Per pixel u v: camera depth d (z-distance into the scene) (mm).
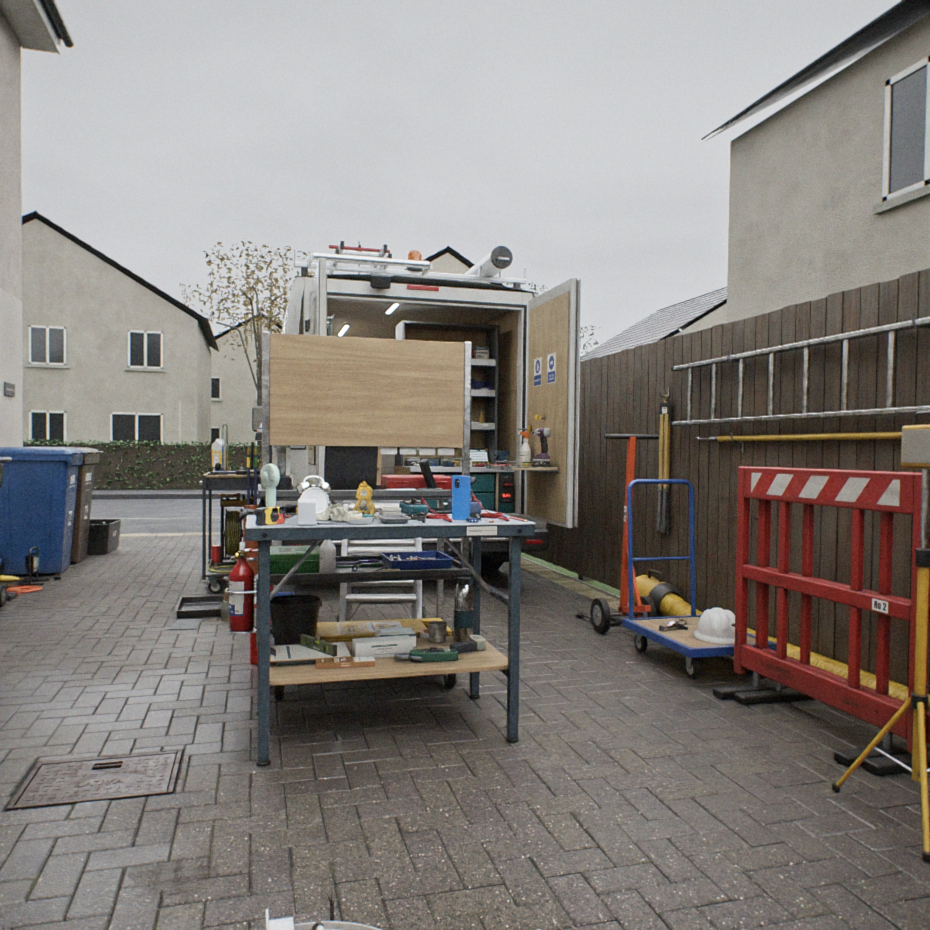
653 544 5100
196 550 7838
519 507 5782
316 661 2732
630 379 5422
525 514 5681
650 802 2312
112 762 2564
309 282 5320
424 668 2738
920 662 2187
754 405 4077
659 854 2011
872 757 2608
